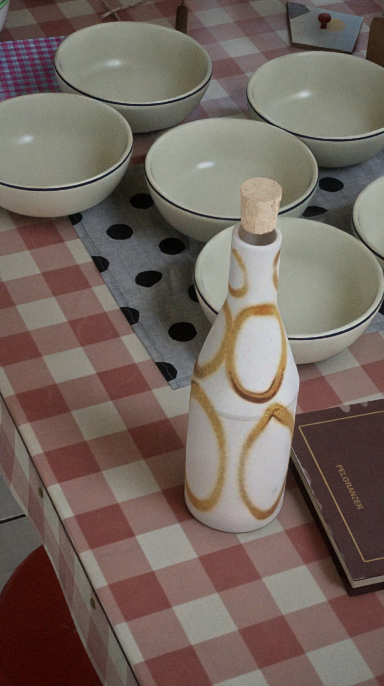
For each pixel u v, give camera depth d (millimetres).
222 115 1499
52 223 1351
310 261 1278
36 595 1402
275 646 1001
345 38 1614
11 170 1391
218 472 1036
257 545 1069
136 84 1515
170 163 1370
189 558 1057
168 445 1142
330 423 1136
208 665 988
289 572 1051
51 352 1217
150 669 983
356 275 1250
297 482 1114
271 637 1007
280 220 1268
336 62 1484
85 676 1334
